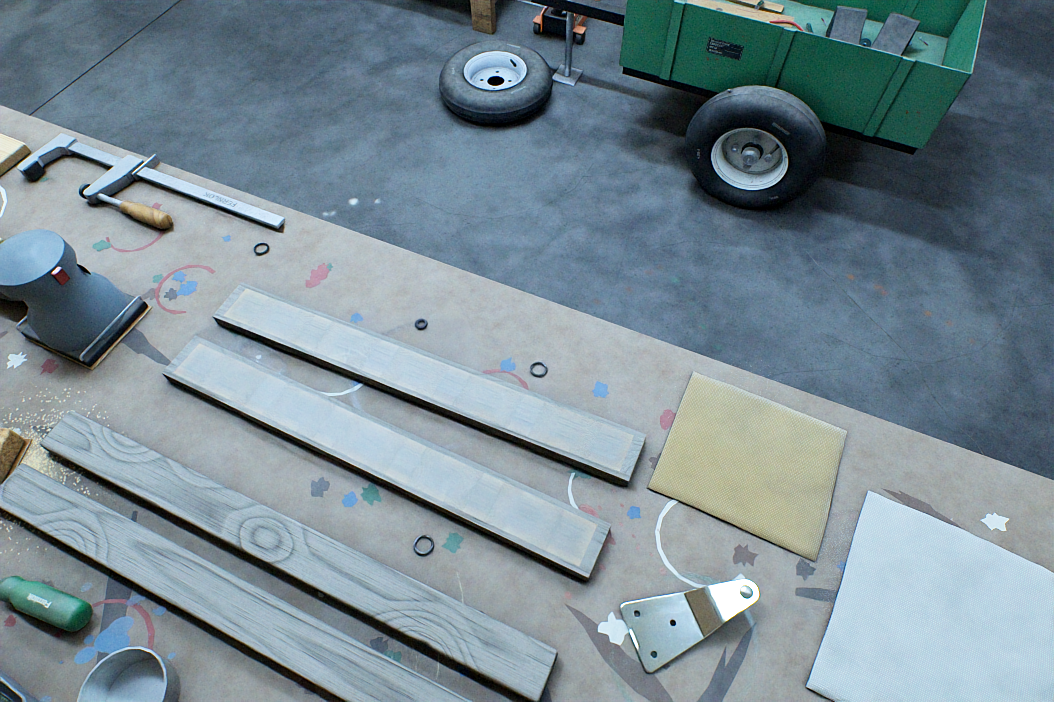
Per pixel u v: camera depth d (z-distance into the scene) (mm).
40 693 612
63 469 732
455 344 811
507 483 696
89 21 2748
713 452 725
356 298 852
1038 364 1777
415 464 709
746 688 603
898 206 2097
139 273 882
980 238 2019
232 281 871
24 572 672
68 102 2462
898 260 1979
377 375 770
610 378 781
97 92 2490
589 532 666
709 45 1866
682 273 1968
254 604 631
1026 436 1666
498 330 821
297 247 901
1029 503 690
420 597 632
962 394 1733
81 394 783
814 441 730
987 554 659
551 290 1944
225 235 916
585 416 736
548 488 709
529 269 1988
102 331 802
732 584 629
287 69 2544
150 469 708
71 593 660
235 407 751
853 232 2042
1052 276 1936
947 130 2285
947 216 2070
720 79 1935
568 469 720
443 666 618
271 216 918
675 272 1971
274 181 2213
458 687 608
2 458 715
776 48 1793
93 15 2771
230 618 625
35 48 2651
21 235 740
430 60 2558
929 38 2085
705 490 701
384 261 885
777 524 682
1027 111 2330
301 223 925
